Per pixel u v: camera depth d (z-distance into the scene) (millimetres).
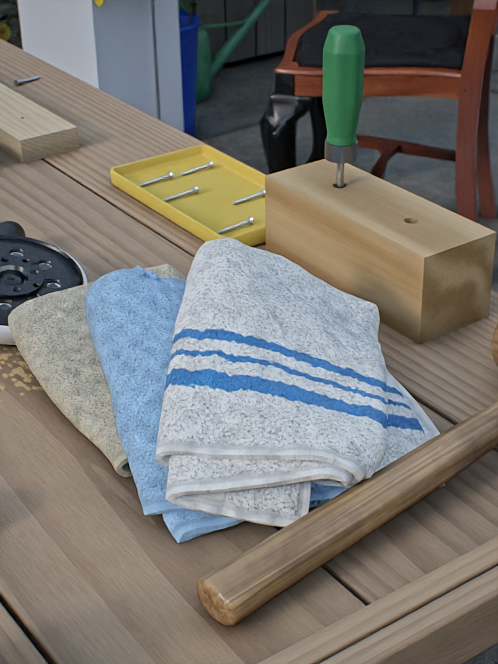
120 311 771
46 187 1145
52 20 2497
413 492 682
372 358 756
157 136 1261
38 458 758
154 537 688
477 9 2307
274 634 618
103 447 747
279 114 2465
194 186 1113
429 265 845
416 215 902
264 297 760
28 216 1086
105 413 763
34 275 914
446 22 2624
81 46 2492
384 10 4599
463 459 705
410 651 566
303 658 562
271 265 796
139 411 719
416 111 3587
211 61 3766
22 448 768
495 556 622
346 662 555
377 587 648
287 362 722
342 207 917
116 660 604
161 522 700
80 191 1135
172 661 603
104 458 757
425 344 873
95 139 1256
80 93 1389
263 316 743
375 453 686
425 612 584
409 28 2576
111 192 1131
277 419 688
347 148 926
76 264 938
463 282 875
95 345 777
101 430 754
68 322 845
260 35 3977
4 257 925
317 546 643
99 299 784
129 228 1060
